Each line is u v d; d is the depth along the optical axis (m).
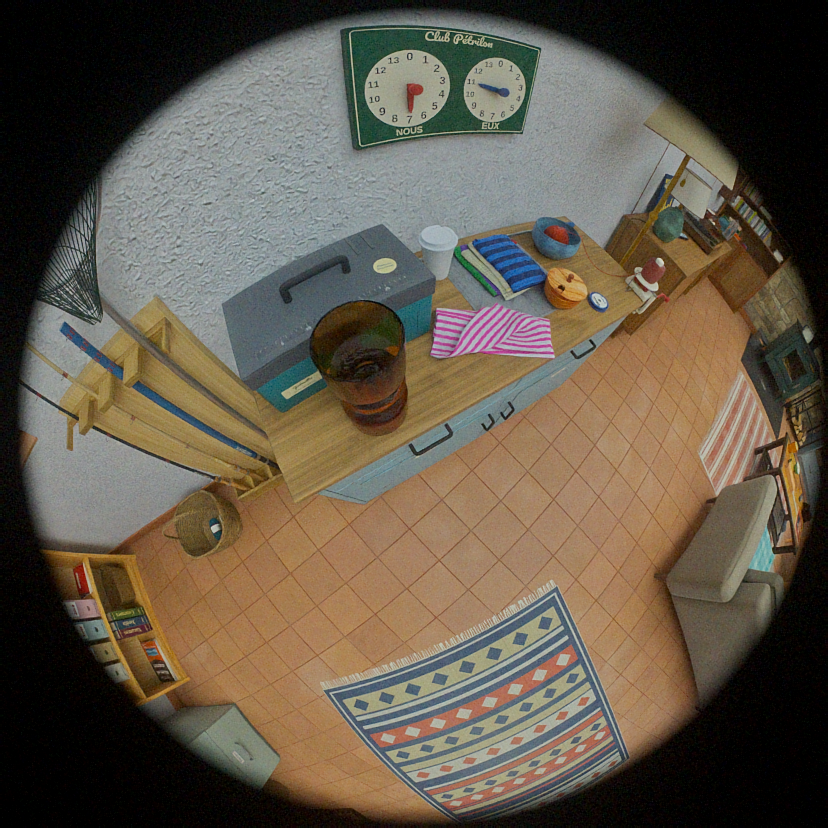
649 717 0.759
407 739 0.863
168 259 0.361
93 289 0.215
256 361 0.421
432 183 0.560
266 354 0.424
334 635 1.082
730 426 1.468
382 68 0.235
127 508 0.863
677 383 1.568
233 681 0.913
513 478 1.352
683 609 0.874
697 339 1.734
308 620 1.100
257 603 1.106
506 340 0.622
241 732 0.677
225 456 1.027
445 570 1.208
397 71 0.249
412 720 0.916
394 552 1.231
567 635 1.076
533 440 1.416
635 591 1.135
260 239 0.472
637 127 0.477
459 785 0.697
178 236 0.340
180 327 0.484
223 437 0.811
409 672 1.025
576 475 1.358
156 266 0.352
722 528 0.892
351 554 1.222
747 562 0.608
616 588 1.150
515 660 1.042
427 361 0.618
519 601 1.153
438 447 0.923
